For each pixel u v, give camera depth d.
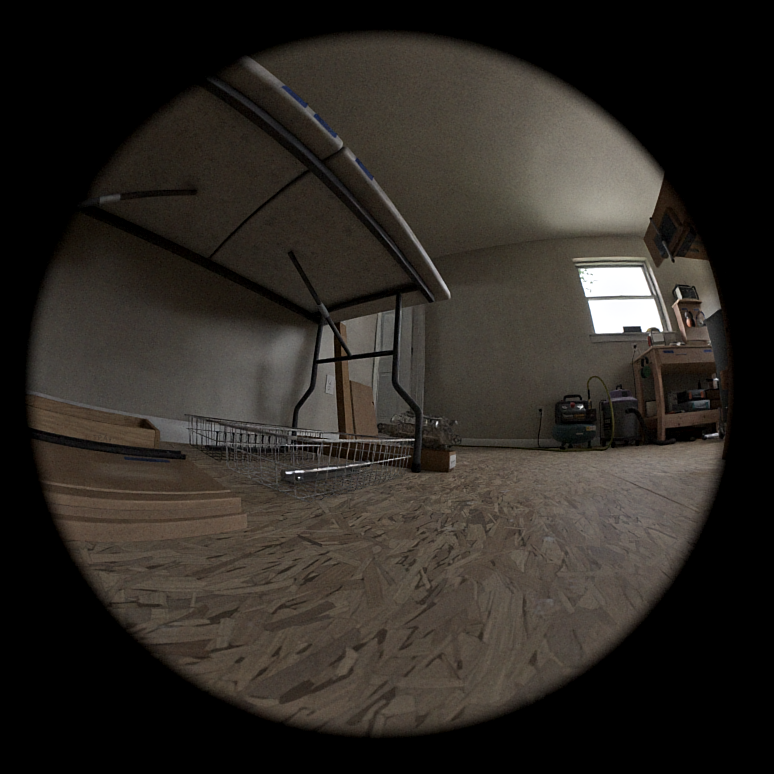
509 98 0.801
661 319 1.448
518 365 2.283
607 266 1.891
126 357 0.545
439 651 0.083
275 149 0.351
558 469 0.721
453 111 1.060
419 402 2.702
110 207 0.319
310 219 0.594
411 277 0.824
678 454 0.529
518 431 2.167
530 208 1.887
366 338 1.834
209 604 0.093
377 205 0.544
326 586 0.152
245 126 0.272
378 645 0.091
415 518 0.337
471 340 2.602
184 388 0.747
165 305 0.666
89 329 0.411
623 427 1.304
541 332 2.197
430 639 0.095
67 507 0.071
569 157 1.118
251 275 0.867
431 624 0.110
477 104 0.944
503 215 2.096
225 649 0.061
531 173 1.462
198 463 0.487
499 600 0.127
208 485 0.251
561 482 0.514
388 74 0.789
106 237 0.397
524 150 1.246
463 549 0.227
